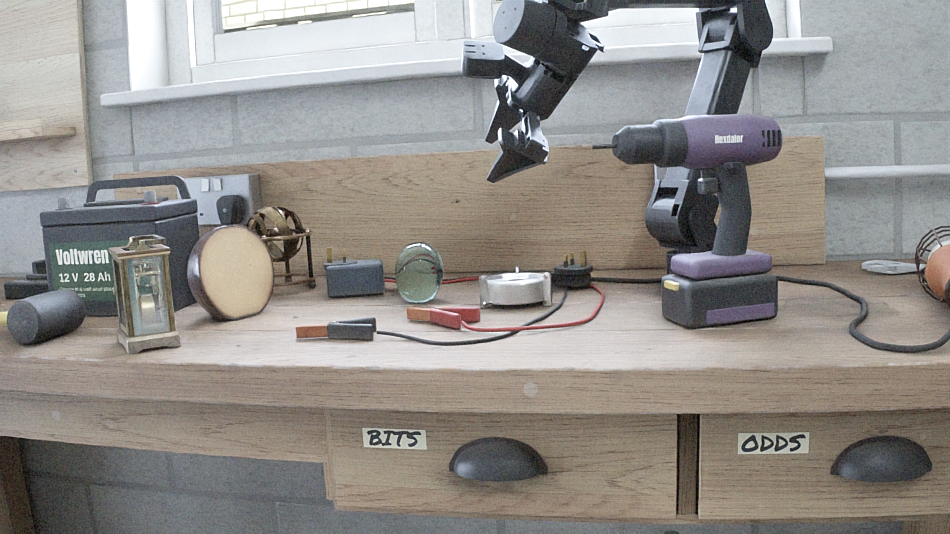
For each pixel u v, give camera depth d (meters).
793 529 1.342
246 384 0.839
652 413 0.746
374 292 1.199
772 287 0.888
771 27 1.029
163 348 0.924
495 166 0.976
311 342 0.922
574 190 1.308
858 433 0.758
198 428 0.947
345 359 0.838
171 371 0.859
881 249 1.252
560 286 1.189
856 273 1.139
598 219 1.305
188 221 1.196
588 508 0.831
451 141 1.394
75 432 0.993
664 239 1.038
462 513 0.883
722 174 0.887
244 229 1.103
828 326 0.846
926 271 0.889
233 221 1.380
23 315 0.955
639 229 1.292
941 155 1.211
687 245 1.022
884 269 1.107
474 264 1.361
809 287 1.060
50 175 1.568
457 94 1.381
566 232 1.319
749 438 0.784
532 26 0.873
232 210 1.373
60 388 0.899
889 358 0.705
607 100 1.325
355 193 1.393
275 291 1.284
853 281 1.079
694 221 0.989
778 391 0.716
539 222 1.327
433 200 1.363
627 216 1.293
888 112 1.223
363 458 0.883
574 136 1.345
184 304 1.175
